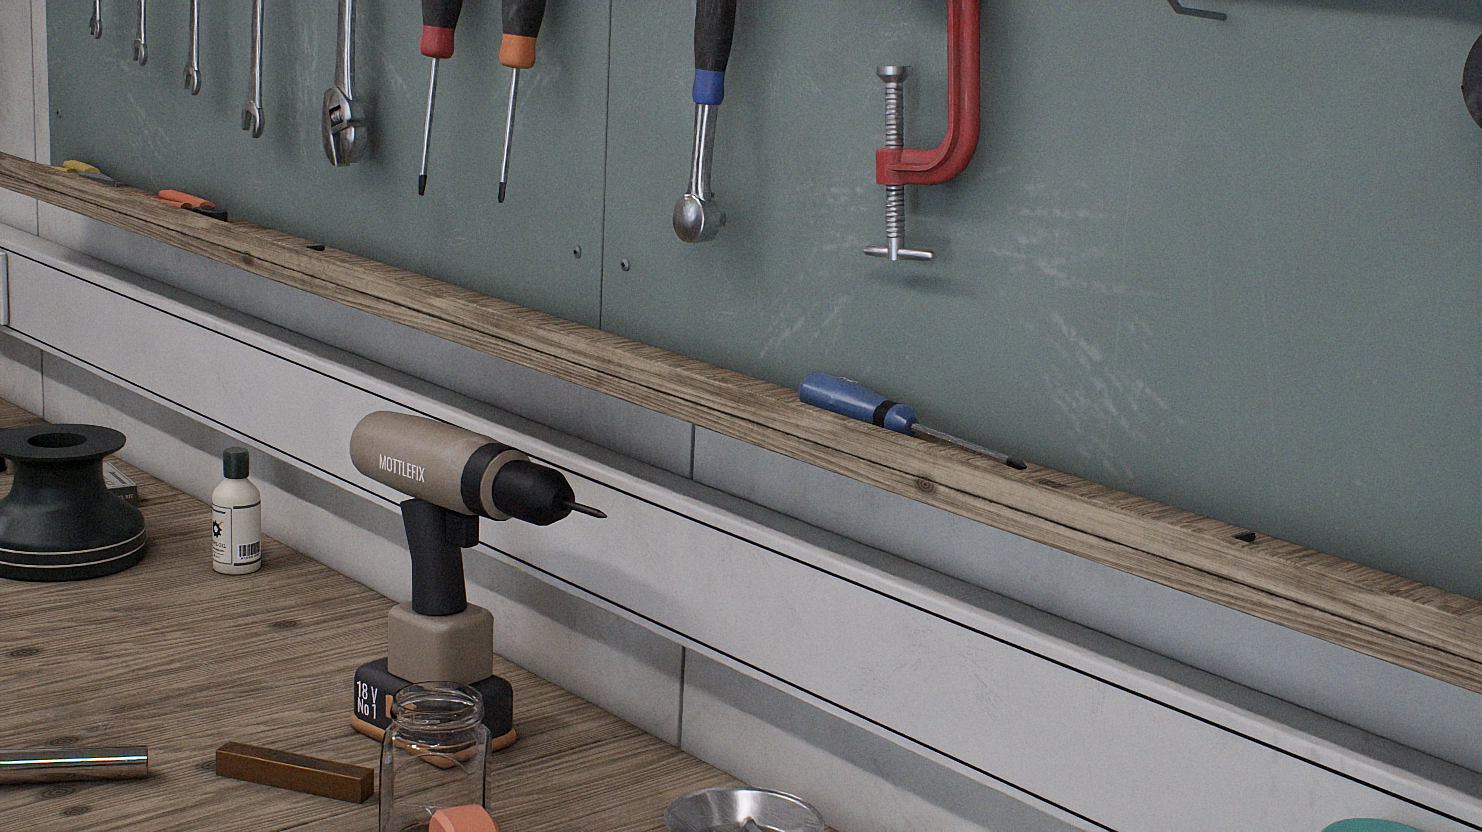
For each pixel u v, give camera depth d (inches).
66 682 68.12
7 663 69.44
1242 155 46.46
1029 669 51.86
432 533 62.97
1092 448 50.68
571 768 63.54
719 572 60.40
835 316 56.82
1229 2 46.22
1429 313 43.51
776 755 62.28
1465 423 43.21
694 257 60.93
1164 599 50.72
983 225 52.42
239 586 77.77
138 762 60.91
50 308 92.95
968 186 52.64
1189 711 48.31
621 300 63.75
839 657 57.02
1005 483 48.21
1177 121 47.65
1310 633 42.50
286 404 78.13
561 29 64.32
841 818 60.46
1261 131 46.02
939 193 53.41
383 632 73.89
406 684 63.68
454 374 72.68
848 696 56.94
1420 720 45.85
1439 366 43.49
